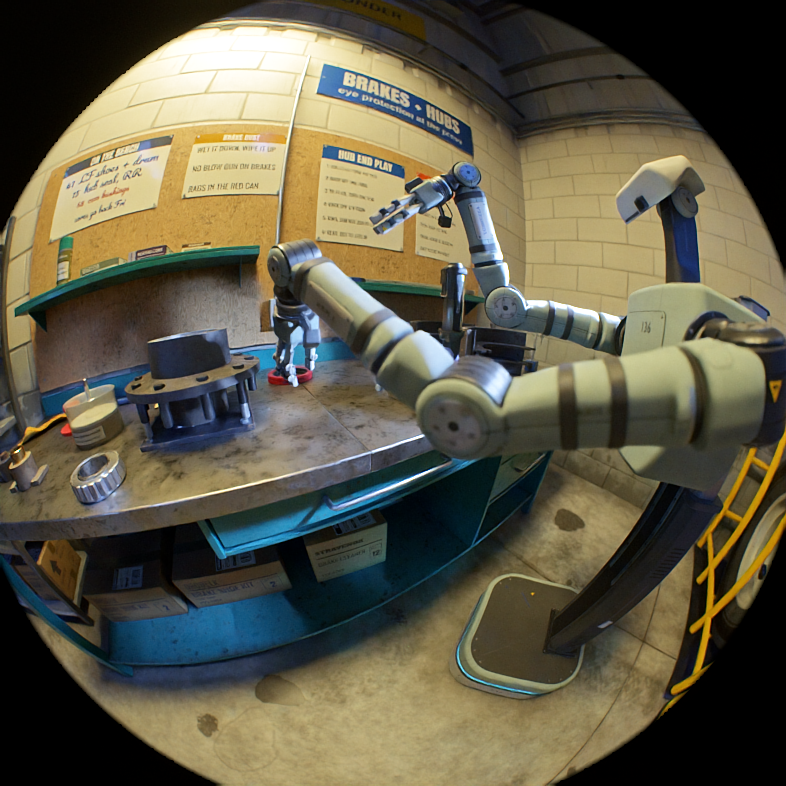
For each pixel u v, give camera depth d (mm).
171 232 547
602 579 372
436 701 425
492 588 686
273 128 551
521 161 1338
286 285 310
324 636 687
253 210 689
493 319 506
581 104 562
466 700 411
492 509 1202
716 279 440
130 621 346
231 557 650
